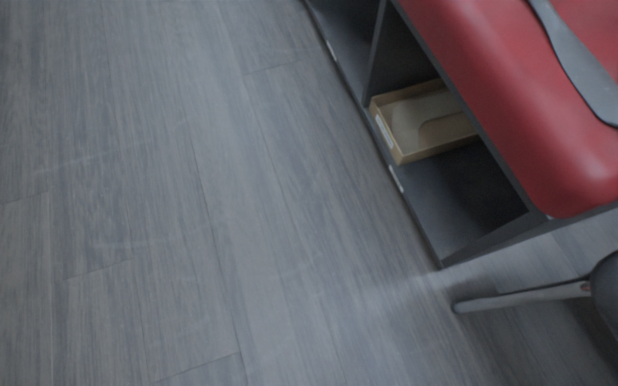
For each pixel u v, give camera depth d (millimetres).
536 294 420
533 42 343
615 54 333
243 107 859
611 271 301
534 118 317
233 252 705
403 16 477
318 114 845
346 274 682
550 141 307
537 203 339
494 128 365
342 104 857
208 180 776
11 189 776
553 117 308
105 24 993
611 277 299
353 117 840
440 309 651
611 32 345
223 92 880
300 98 867
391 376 607
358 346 628
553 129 306
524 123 325
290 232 721
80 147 819
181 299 669
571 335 628
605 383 595
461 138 677
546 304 651
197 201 755
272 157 797
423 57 669
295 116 844
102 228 733
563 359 612
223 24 983
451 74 408
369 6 904
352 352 624
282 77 897
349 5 907
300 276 682
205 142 818
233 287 676
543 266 681
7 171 796
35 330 651
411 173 697
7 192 773
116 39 967
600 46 338
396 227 721
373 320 646
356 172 777
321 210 740
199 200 756
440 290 666
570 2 364
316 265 691
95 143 823
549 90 318
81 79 908
